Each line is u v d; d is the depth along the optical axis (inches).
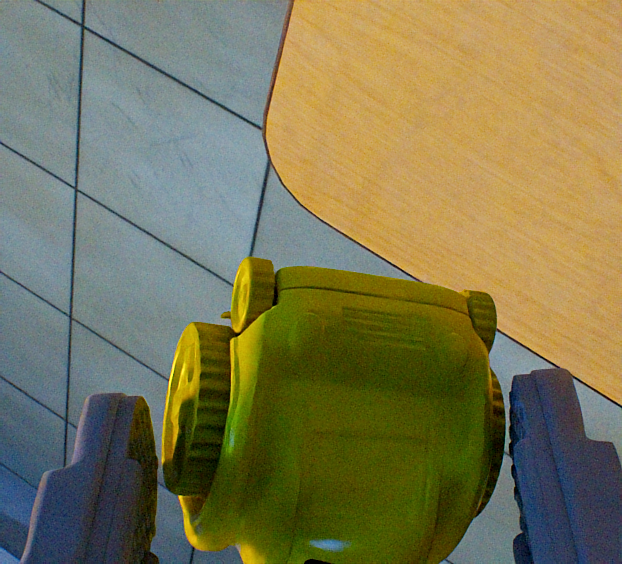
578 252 17.47
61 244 79.03
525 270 18.20
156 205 71.48
